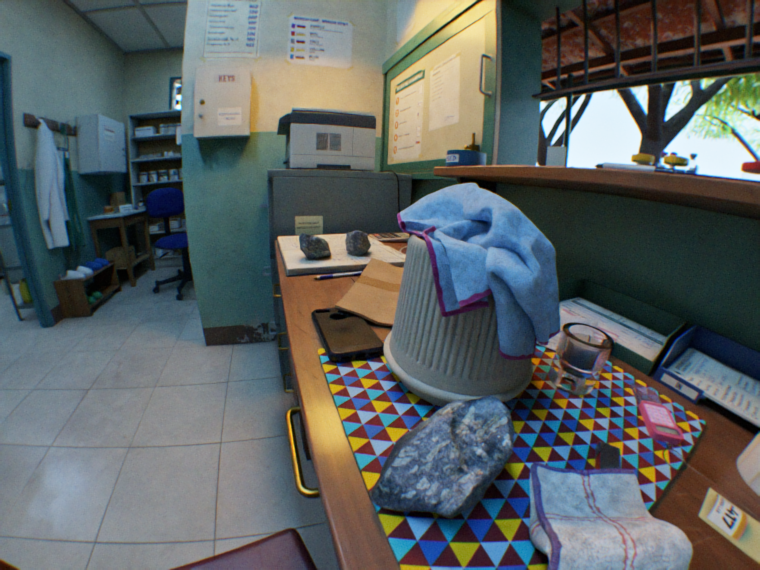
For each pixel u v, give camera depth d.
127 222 2.318
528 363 0.239
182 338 1.665
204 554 0.550
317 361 0.323
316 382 0.287
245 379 1.357
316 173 1.031
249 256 1.526
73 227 1.797
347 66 1.325
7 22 0.778
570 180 0.383
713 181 0.186
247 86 1.154
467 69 0.752
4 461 0.575
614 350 0.318
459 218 0.271
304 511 0.736
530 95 0.709
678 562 0.065
